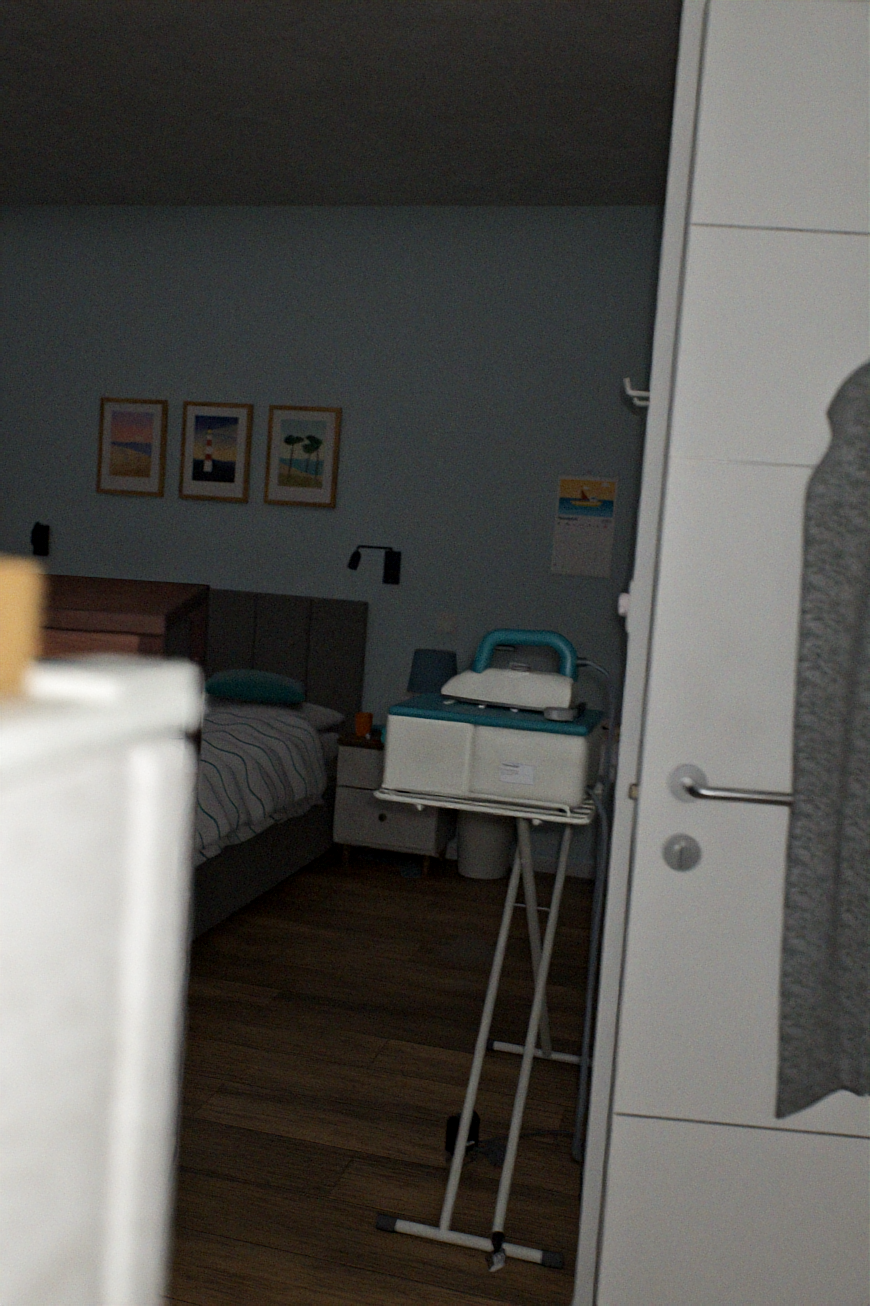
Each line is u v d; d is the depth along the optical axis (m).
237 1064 3.012
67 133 4.378
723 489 1.607
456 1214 2.411
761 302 1.586
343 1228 2.335
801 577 1.520
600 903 2.016
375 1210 2.405
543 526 4.930
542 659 4.964
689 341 1.594
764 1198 1.680
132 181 4.931
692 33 1.800
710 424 1.601
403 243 5.006
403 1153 2.634
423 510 5.054
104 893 0.465
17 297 5.473
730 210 1.579
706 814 1.642
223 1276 2.161
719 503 1.609
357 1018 3.350
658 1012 1.667
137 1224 0.519
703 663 1.627
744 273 1.584
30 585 0.465
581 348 4.847
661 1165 1.684
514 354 4.917
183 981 2.404
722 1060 1.668
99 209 5.344
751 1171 1.678
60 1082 0.446
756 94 1.566
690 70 1.803
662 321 1.836
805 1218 1.680
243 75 3.694
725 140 1.572
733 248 1.582
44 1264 0.447
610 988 1.919
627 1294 1.701
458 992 3.598
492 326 4.933
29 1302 0.440
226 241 5.202
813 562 1.514
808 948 1.588
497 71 3.520
